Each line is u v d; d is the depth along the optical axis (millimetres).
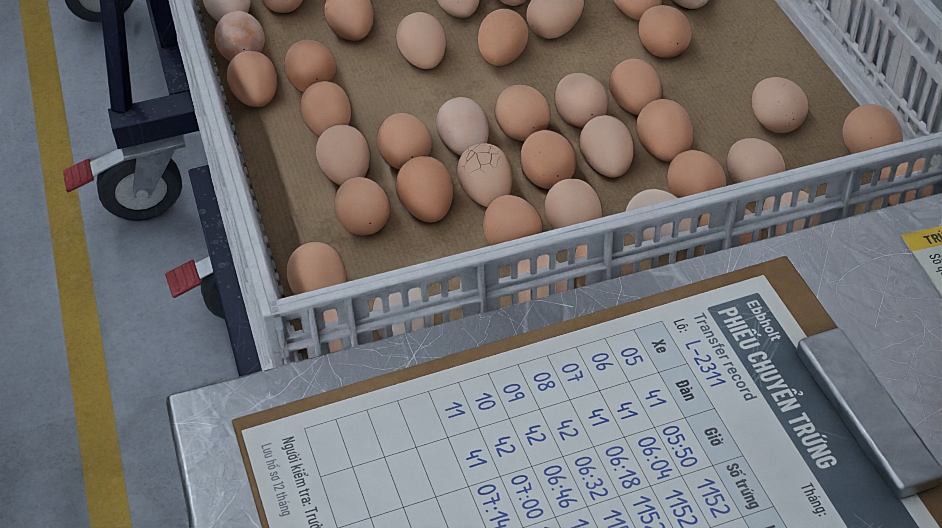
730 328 720
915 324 722
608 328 724
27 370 1871
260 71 1159
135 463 1755
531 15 1211
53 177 2144
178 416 698
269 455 675
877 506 641
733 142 1127
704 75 1189
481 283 895
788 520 637
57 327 1924
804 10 1237
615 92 1143
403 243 1061
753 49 1212
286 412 694
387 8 1277
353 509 651
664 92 1176
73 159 2173
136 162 1974
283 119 1170
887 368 702
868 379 679
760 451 665
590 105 1116
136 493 1722
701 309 730
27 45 2388
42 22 2433
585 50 1221
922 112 1088
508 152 1130
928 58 1058
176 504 1708
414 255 1051
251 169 1127
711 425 677
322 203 1096
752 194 915
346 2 1217
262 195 1105
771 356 706
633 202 1029
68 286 1978
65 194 2115
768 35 1225
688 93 1173
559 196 1034
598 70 1200
